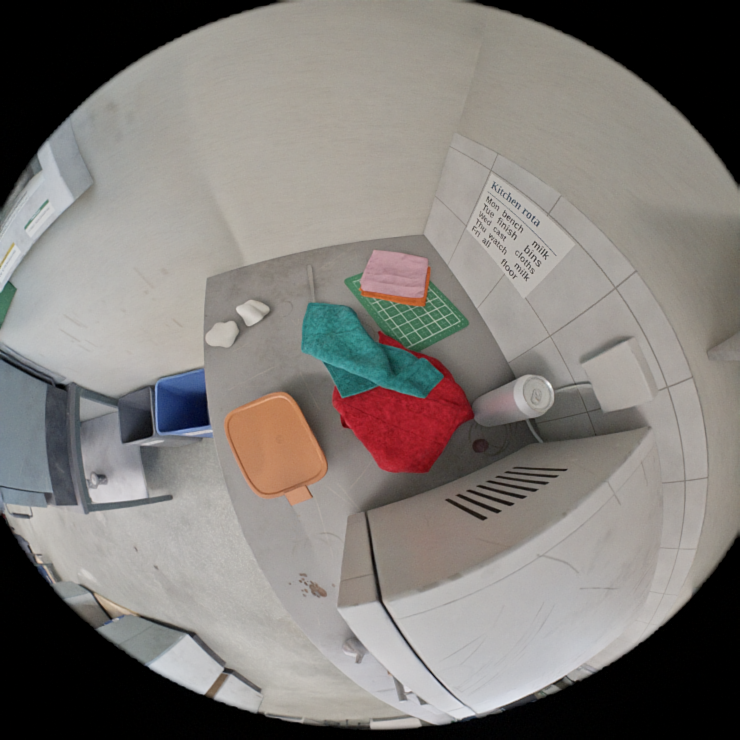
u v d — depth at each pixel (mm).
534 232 291
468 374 454
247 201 369
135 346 605
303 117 233
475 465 385
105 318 429
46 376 374
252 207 387
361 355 420
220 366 422
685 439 120
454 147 337
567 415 336
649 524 104
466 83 184
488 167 299
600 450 192
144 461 1029
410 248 584
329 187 405
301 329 466
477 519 184
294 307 485
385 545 187
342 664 164
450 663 58
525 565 106
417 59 132
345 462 375
